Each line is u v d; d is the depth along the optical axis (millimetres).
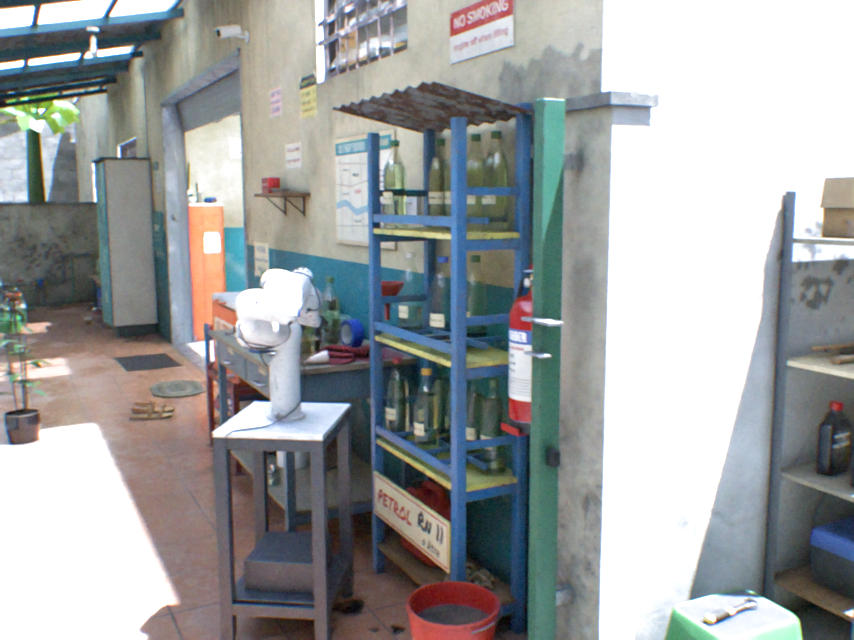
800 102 2519
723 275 2455
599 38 2163
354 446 3917
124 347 7880
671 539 2486
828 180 2485
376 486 2995
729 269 2463
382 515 2963
